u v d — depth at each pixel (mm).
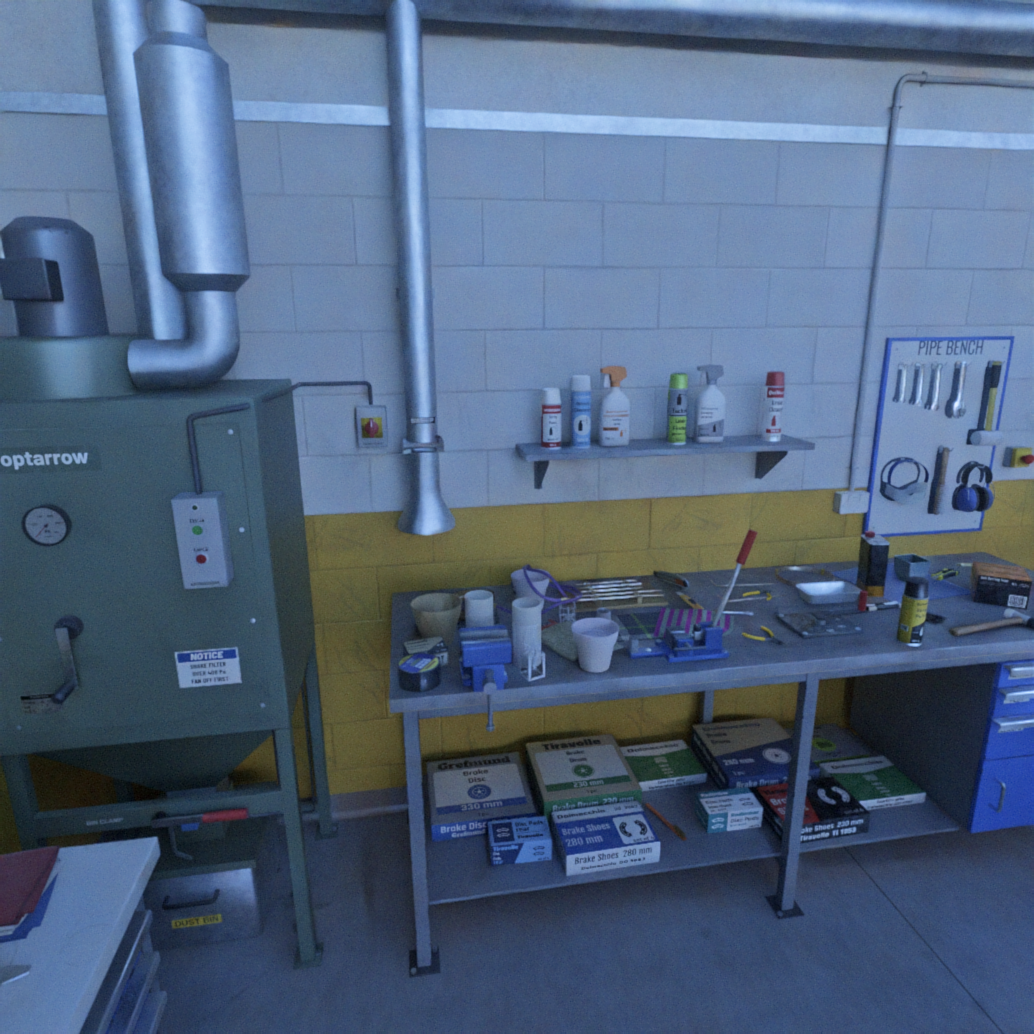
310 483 2340
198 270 1611
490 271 2264
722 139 2281
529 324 2328
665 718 2822
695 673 1910
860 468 2680
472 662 1748
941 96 2366
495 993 1968
